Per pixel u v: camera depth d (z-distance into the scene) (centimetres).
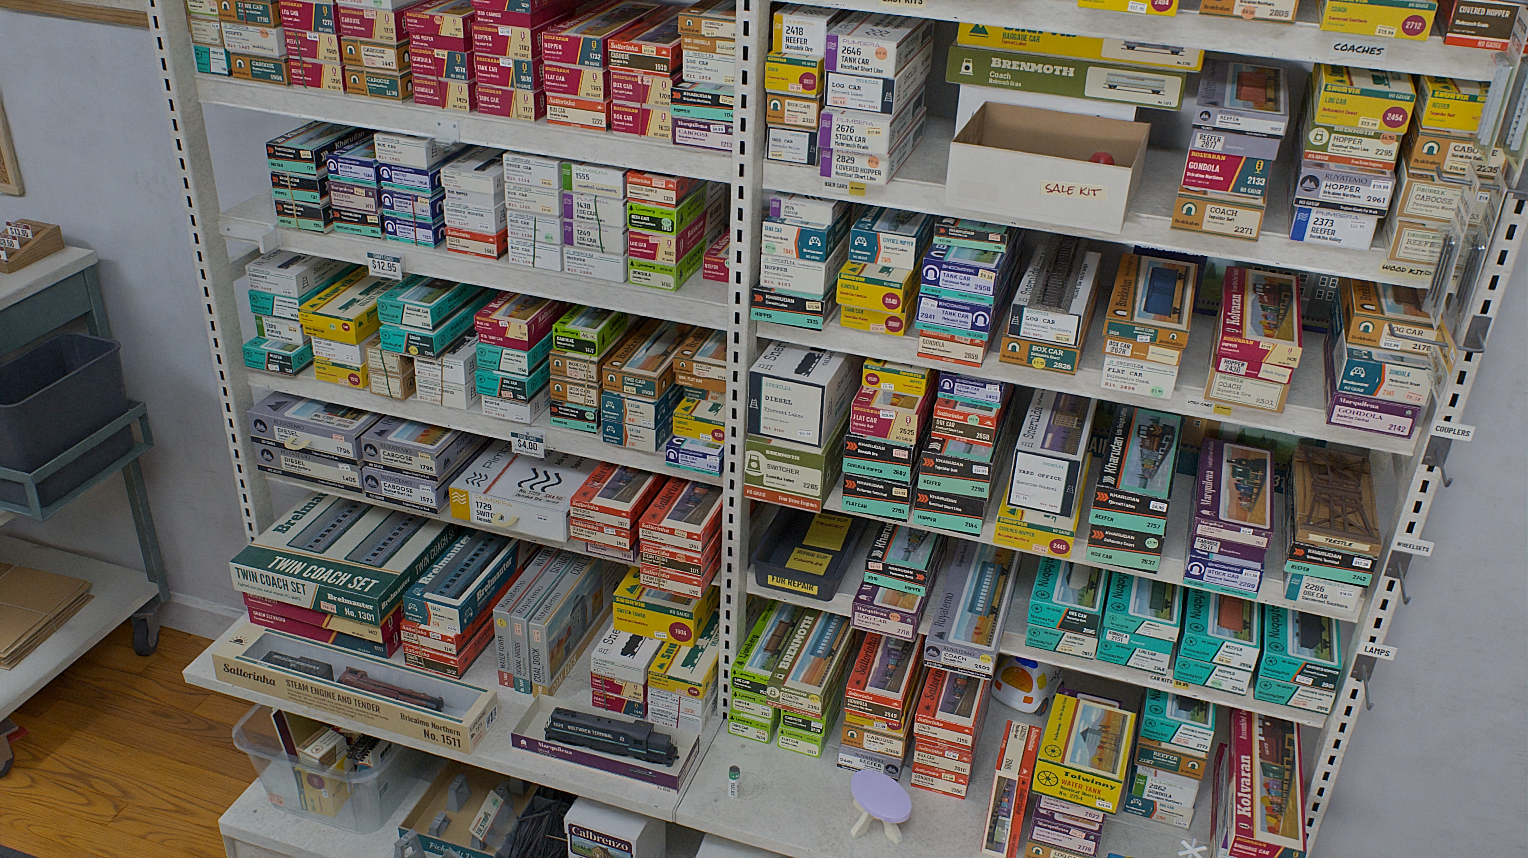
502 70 162.7
